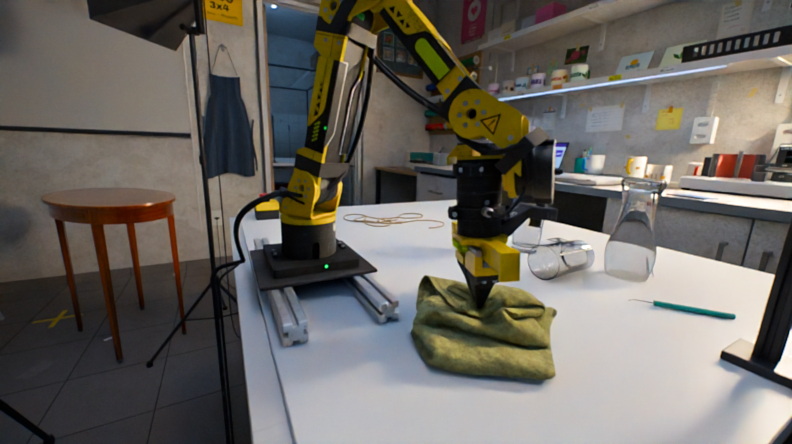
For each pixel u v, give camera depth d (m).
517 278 0.338
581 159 1.872
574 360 0.378
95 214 1.277
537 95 2.066
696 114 1.483
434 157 2.647
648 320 0.475
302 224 0.520
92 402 1.216
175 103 2.252
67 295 2.031
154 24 1.359
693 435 0.281
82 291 2.090
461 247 0.406
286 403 0.303
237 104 2.412
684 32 1.499
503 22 2.404
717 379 0.353
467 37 2.747
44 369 1.380
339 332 0.420
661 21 1.571
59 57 1.940
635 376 0.354
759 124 1.314
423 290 0.529
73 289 1.602
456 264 0.681
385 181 3.193
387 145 3.125
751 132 1.335
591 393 0.327
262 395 0.315
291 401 0.304
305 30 5.491
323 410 0.295
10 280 2.045
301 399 0.307
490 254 0.364
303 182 0.511
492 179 0.386
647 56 1.617
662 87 1.587
